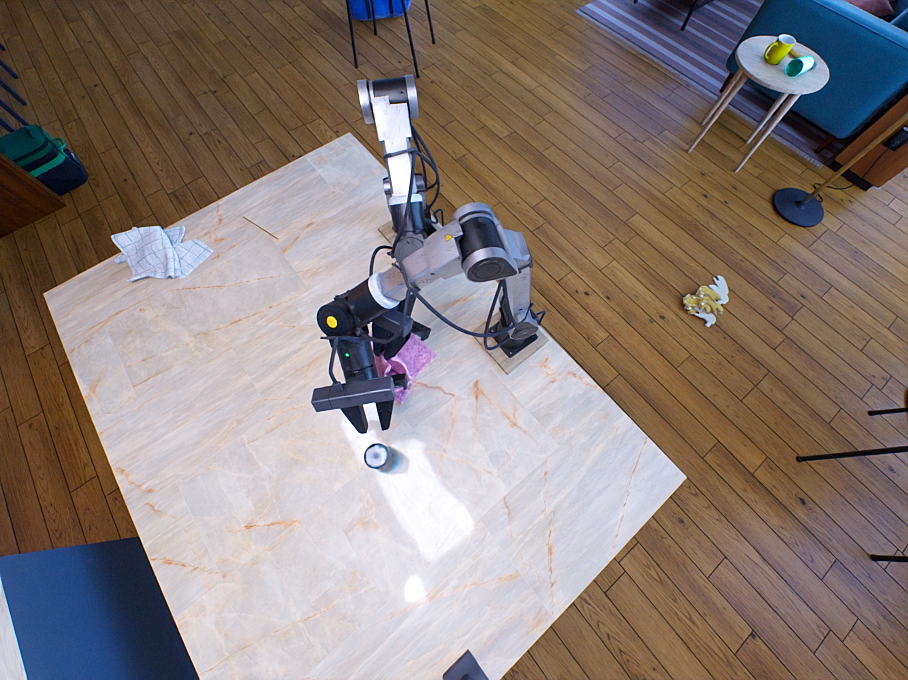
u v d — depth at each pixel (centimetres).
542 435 78.6
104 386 82.1
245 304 90.6
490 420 79.8
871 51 174.5
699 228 196.2
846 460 149.4
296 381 82.9
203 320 88.8
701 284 182.4
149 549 69.5
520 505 73.2
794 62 169.5
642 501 73.6
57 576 65.1
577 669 122.2
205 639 64.1
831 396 160.1
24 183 180.7
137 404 80.6
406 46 258.4
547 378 83.7
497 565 69.1
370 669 62.7
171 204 200.3
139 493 73.4
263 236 98.8
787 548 136.7
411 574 68.4
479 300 91.5
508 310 60.7
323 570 68.5
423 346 86.1
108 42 260.5
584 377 83.8
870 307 178.0
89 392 81.5
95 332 87.3
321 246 97.6
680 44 261.7
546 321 173.6
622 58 255.1
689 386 161.6
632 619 127.8
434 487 74.4
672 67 250.9
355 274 94.2
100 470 145.8
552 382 83.3
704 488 145.0
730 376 163.5
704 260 188.1
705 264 187.1
